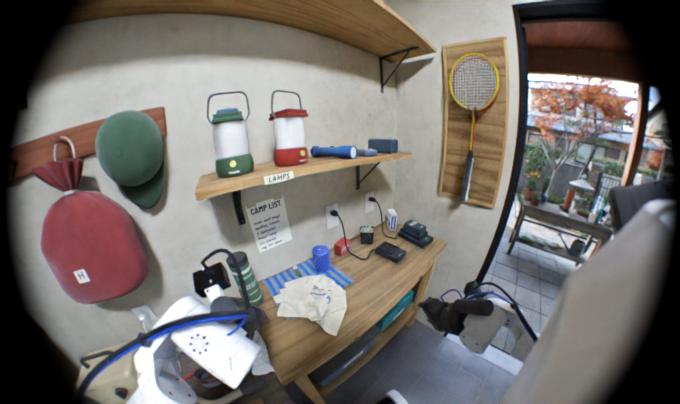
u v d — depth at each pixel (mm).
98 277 182
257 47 424
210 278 261
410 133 929
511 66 431
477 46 484
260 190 587
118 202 285
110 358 55
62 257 122
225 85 411
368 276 687
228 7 285
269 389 401
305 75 564
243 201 556
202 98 382
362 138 835
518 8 291
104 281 193
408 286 619
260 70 461
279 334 440
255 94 480
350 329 464
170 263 418
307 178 701
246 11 325
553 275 1213
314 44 538
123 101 235
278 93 527
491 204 662
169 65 285
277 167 441
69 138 147
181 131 372
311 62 560
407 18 663
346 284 645
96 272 180
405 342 1042
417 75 774
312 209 755
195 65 333
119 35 157
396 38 549
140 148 244
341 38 568
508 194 606
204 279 256
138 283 268
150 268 372
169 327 105
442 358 864
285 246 712
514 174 567
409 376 795
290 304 521
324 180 757
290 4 335
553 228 2051
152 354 92
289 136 419
